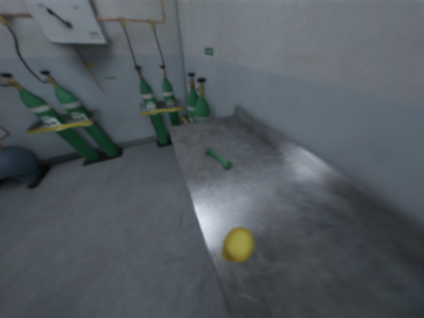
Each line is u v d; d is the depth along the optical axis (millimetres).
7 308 659
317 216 277
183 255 859
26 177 1186
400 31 187
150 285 747
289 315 173
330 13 250
